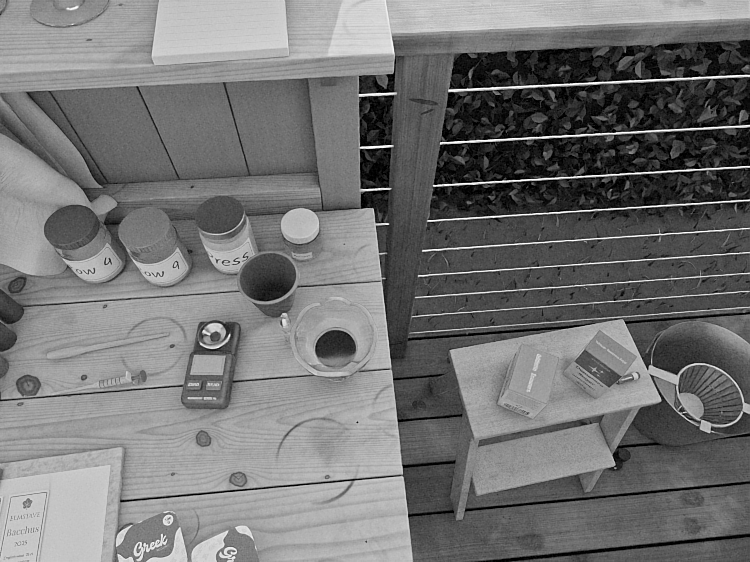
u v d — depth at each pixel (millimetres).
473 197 1868
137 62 419
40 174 642
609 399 1072
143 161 749
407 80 737
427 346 1645
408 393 1569
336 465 634
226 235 683
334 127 685
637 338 1670
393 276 1196
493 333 1687
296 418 661
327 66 433
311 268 771
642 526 1397
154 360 697
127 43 430
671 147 1855
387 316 1368
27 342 707
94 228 684
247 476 626
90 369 689
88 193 771
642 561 1356
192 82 434
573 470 1233
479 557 1355
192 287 753
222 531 596
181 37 422
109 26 441
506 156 1818
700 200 2003
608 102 1649
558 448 1258
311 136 737
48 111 662
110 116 677
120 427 652
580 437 1272
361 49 431
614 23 682
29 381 680
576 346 1129
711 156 1774
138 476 624
